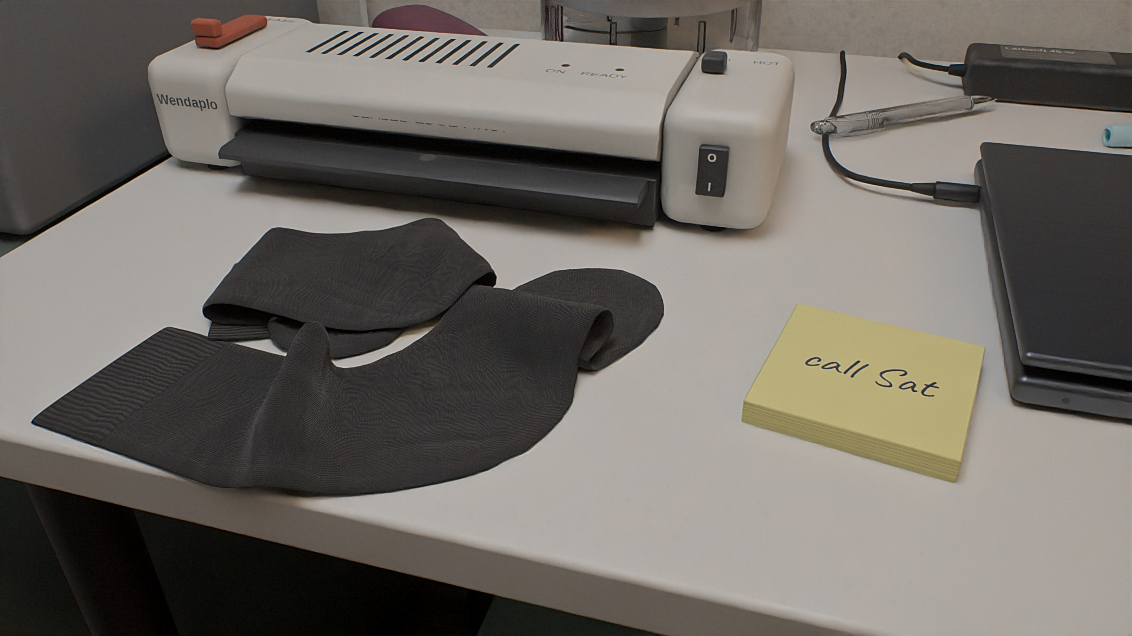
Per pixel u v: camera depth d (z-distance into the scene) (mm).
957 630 261
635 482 315
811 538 292
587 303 409
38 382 368
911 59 674
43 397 360
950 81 668
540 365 364
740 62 491
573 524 298
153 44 622
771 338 388
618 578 282
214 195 517
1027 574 278
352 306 399
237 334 391
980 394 354
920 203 497
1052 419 340
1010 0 716
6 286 434
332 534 312
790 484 313
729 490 311
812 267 439
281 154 491
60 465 339
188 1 649
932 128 590
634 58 499
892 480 314
